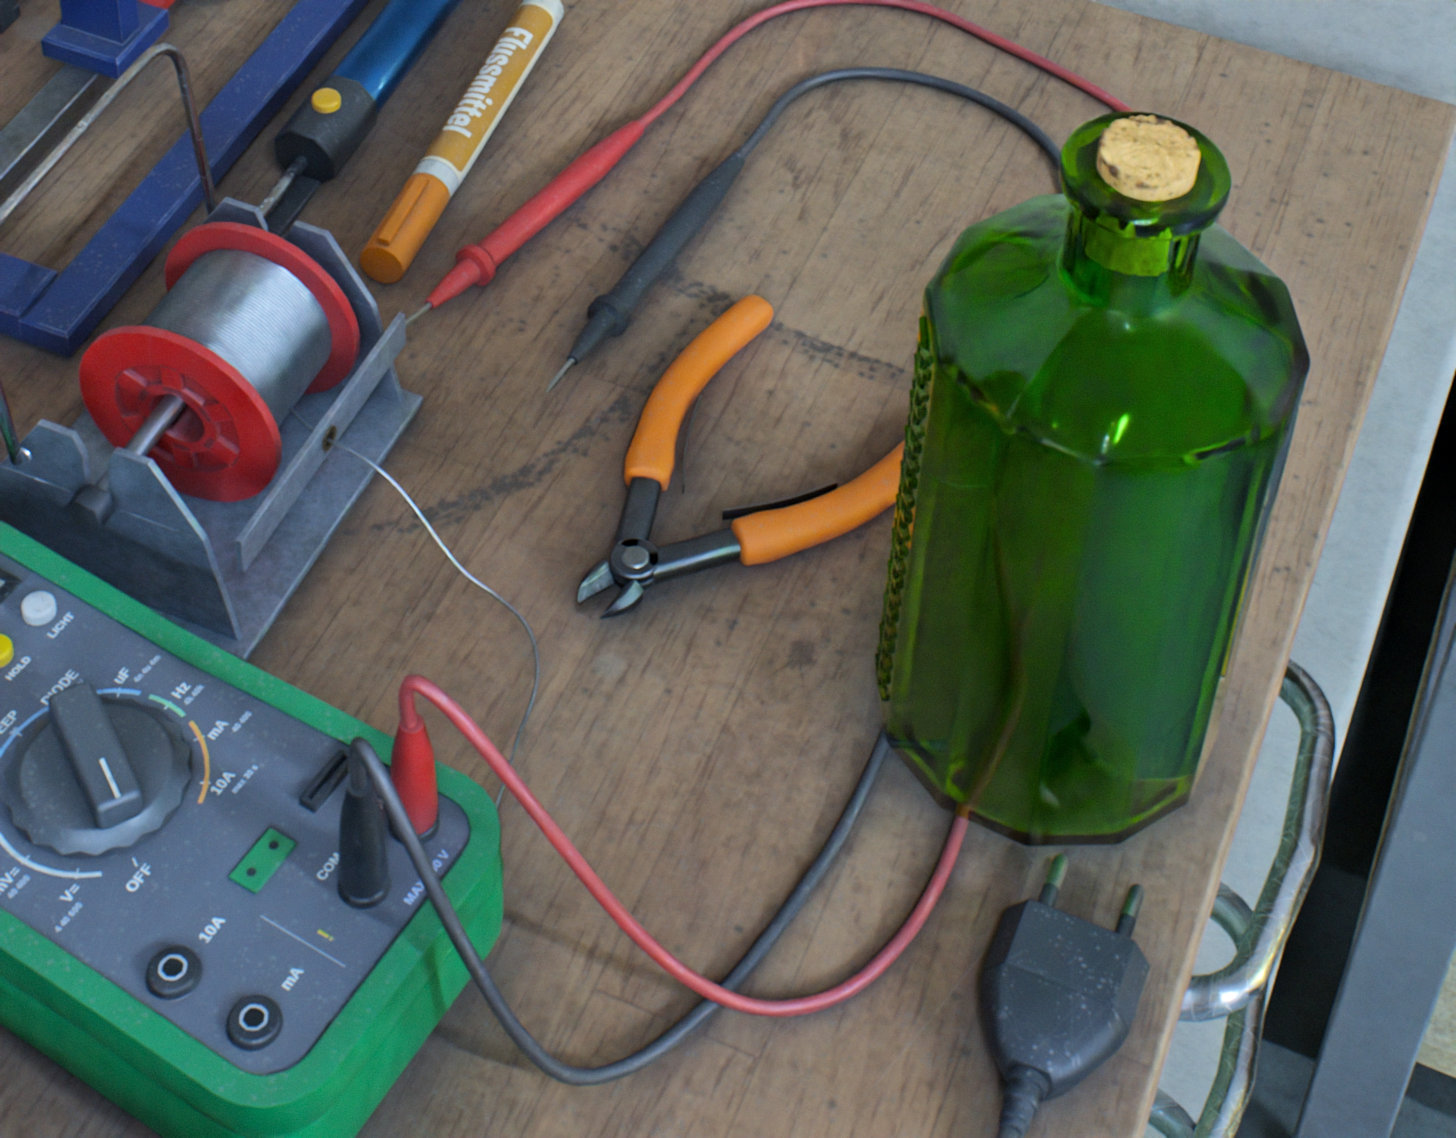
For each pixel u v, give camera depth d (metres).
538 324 0.833
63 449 0.713
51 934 0.624
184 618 0.737
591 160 0.876
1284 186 0.894
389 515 0.775
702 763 0.717
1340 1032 1.351
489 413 0.805
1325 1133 1.401
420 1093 0.647
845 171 0.890
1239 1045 0.894
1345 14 0.953
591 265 0.853
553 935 0.678
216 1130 0.606
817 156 0.895
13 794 0.647
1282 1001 1.566
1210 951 1.281
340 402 0.747
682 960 0.674
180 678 0.677
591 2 0.951
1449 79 0.952
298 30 0.914
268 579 0.749
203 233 0.769
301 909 0.631
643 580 0.751
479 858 0.641
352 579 0.757
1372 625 1.121
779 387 0.817
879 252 0.862
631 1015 0.663
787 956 0.676
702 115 0.908
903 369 0.825
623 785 0.711
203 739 0.664
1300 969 1.582
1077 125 0.912
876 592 0.761
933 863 0.698
